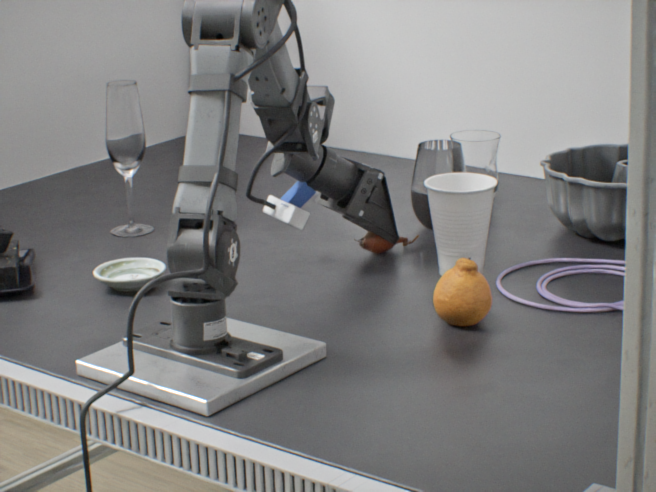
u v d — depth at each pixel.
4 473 3.016
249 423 1.458
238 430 1.442
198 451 1.439
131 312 1.502
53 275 1.945
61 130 2.494
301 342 1.622
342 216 1.979
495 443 1.391
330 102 1.935
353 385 1.544
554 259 1.920
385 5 2.450
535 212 2.156
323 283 1.874
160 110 2.682
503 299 1.789
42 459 3.079
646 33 1.044
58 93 2.474
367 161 2.495
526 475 1.321
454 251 1.855
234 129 1.592
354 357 1.622
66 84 2.485
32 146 2.447
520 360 1.594
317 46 2.567
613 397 1.484
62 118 2.491
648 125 1.068
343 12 2.511
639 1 1.041
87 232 2.138
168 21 2.660
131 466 3.035
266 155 1.864
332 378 1.565
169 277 1.521
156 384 1.518
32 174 2.457
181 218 1.571
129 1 2.572
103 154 2.584
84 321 1.766
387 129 2.517
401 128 2.497
